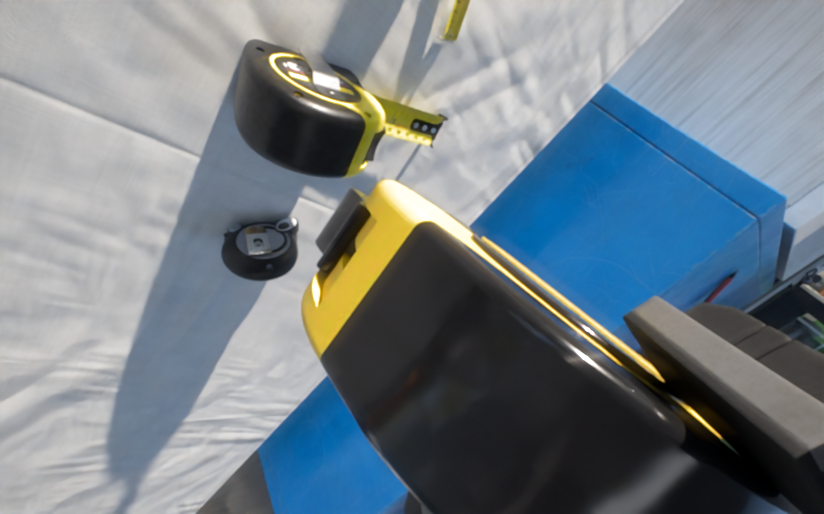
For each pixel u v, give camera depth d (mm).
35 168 273
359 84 303
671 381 78
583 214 564
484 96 402
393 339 70
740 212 453
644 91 730
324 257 100
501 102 417
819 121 577
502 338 60
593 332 76
